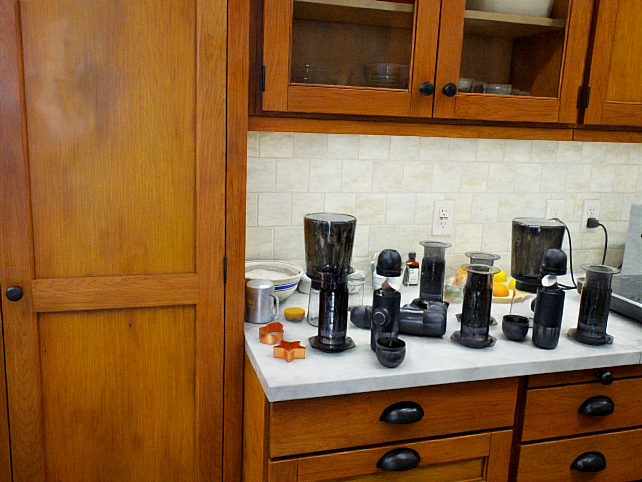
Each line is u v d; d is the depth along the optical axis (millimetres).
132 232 1289
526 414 1399
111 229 1275
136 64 1223
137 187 1273
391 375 1238
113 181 1256
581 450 1474
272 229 1762
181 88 1259
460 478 1392
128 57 1216
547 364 1354
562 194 2043
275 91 1364
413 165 1855
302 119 1416
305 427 1230
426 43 1449
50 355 1291
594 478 1506
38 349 1277
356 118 1456
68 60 1185
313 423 1234
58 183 1226
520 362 1331
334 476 1276
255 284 1482
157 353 1361
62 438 1336
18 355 1264
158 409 1389
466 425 1353
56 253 1252
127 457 1390
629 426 1506
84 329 1301
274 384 1167
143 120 1249
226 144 1308
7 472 1308
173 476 1434
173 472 1432
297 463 1244
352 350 1351
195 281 1345
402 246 1902
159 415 1392
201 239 1329
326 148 1760
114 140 1240
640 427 1528
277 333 1368
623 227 2151
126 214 1278
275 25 1334
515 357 1354
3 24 1133
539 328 1403
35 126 1192
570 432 1451
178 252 1328
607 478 1520
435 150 1867
